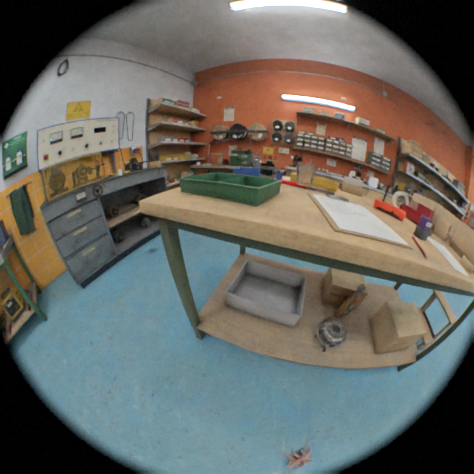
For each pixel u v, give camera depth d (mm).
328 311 735
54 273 800
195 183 357
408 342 306
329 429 198
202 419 331
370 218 293
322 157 1958
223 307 782
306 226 229
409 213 391
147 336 703
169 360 602
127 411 242
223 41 896
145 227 1723
